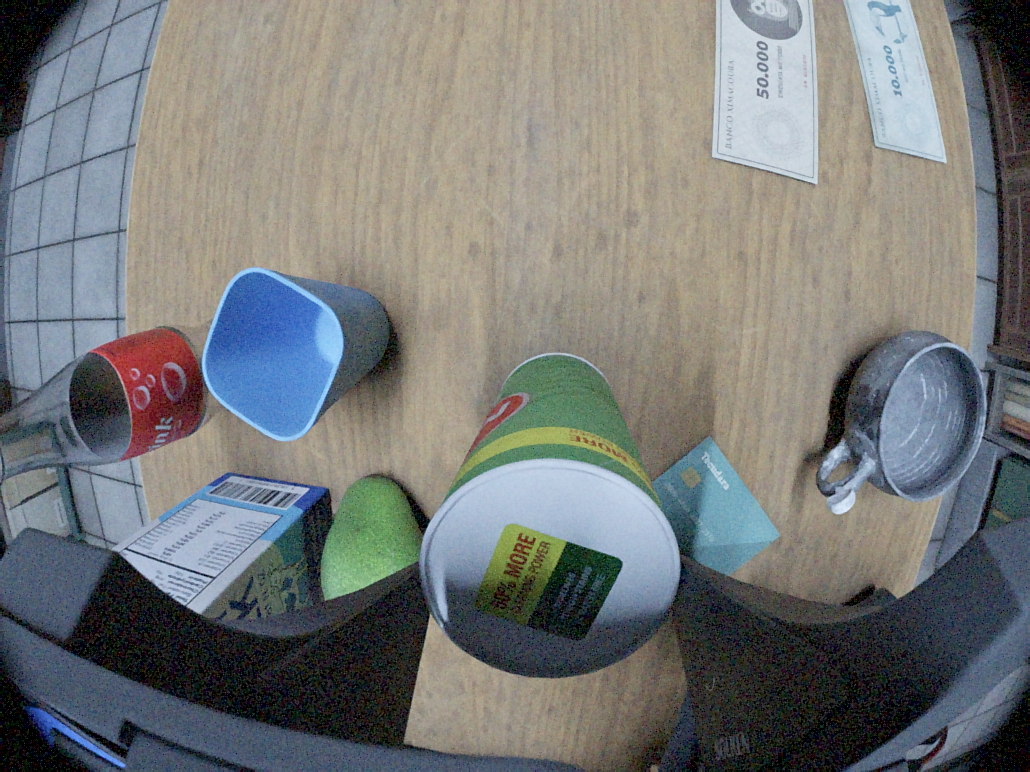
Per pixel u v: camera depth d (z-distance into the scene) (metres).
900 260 0.266
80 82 1.164
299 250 0.293
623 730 0.348
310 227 0.290
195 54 0.269
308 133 0.278
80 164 1.229
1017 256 0.962
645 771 0.359
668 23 0.250
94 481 1.461
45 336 1.367
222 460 0.325
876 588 0.311
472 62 0.264
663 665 0.332
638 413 0.298
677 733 0.193
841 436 0.291
